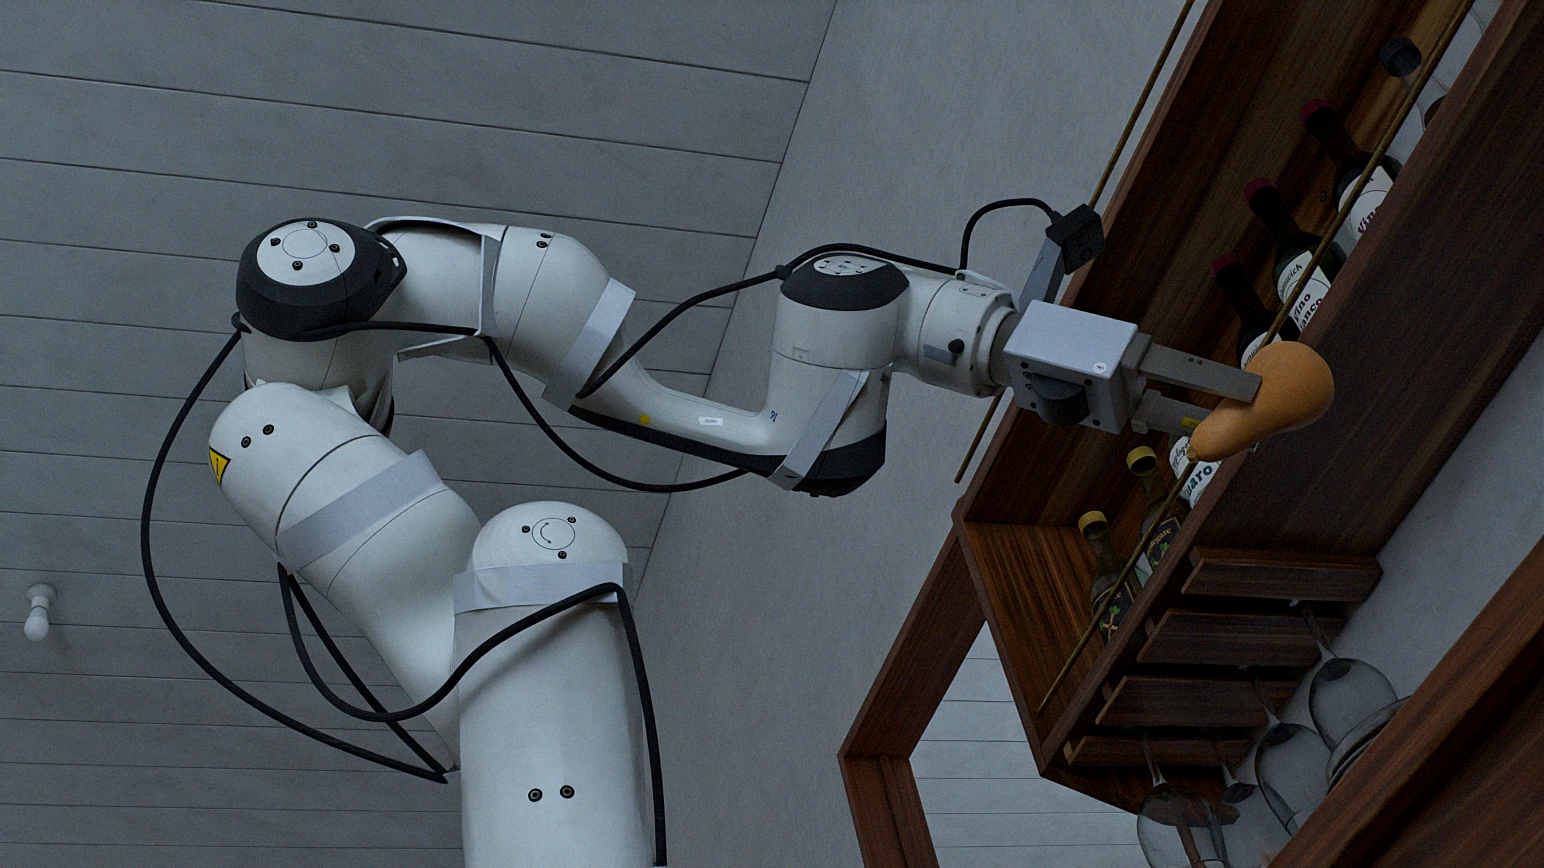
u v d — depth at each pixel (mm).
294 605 4262
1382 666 1622
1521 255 1376
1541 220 1351
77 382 3634
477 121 3350
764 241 3630
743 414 1330
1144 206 1749
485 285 1238
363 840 5056
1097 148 2251
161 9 3056
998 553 2031
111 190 3309
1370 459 1532
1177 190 1741
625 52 3297
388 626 1083
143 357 3619
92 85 3139
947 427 2652
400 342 1249
